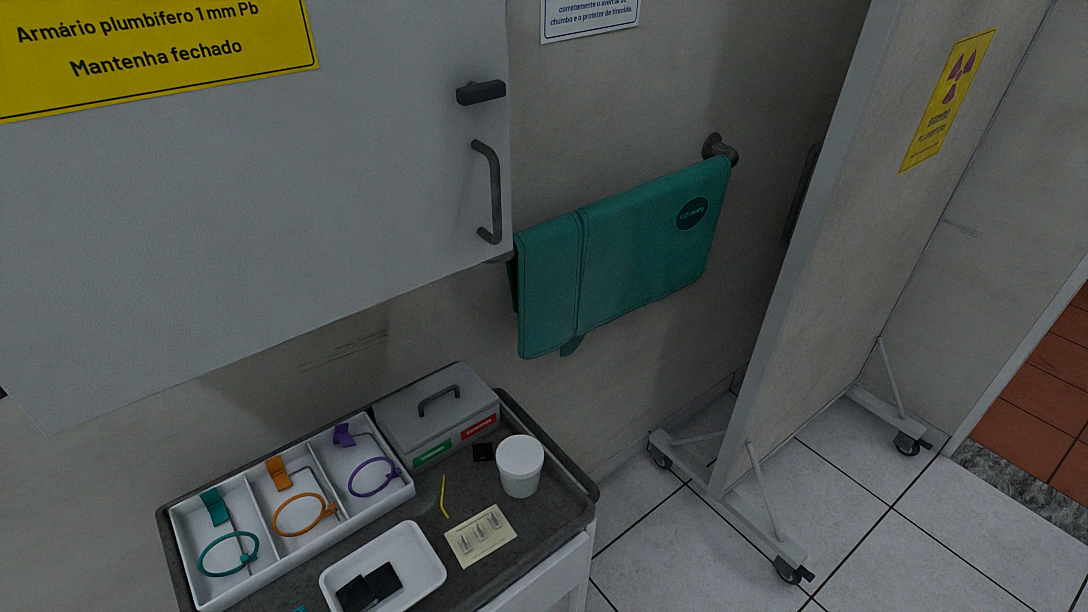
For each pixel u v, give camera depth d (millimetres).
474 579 741
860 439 1970
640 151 1126
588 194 1094
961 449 1942
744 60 1187
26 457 693
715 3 1045
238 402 841
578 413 1515
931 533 1698
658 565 1612
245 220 457
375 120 483
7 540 730
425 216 565
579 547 795
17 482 701
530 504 828
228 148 423
